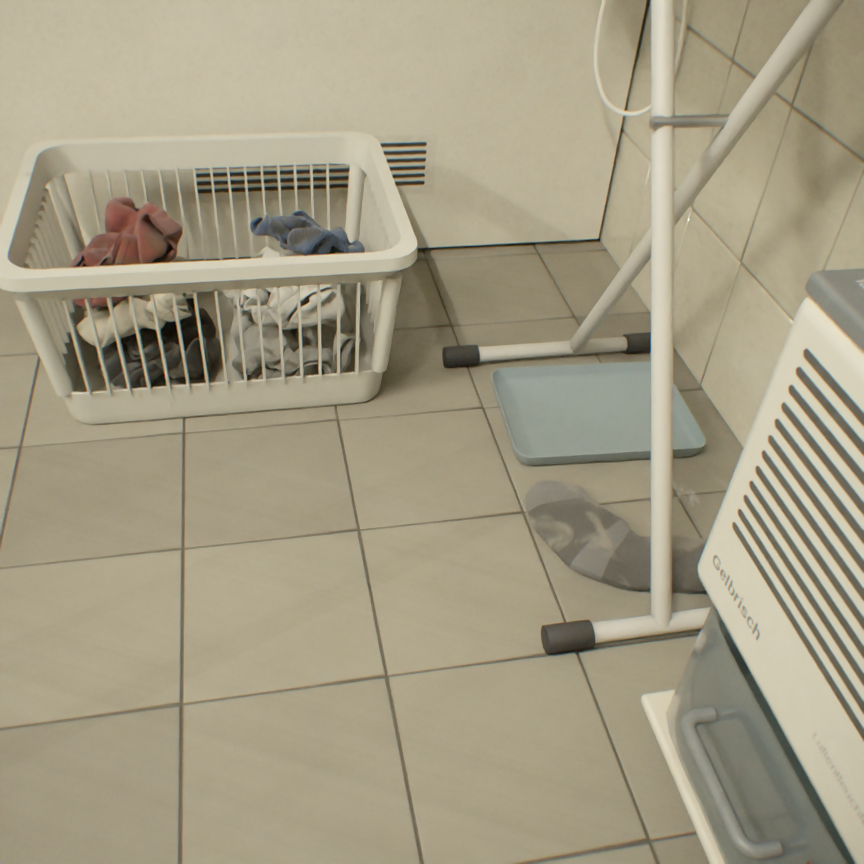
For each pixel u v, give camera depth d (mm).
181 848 756
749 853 635
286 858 752
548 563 1015
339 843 764
